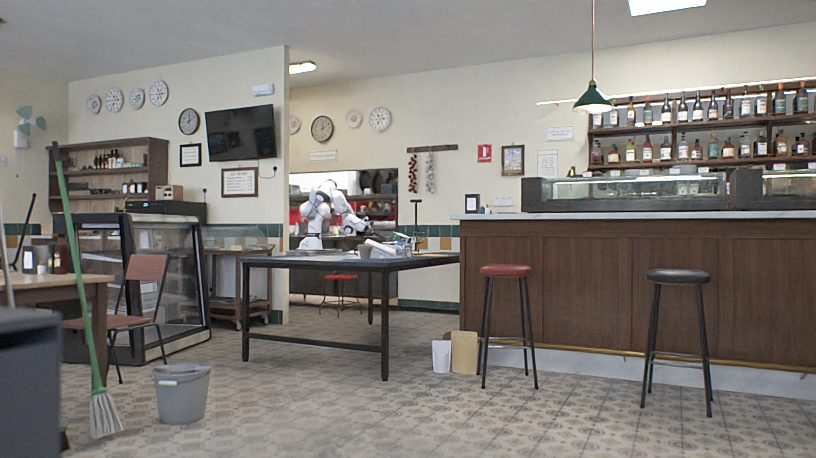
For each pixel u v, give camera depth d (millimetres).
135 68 6681
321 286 6994
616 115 5627
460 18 5068
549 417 2943
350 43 5758
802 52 5085
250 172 5963
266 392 3377
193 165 6308
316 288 7026
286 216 5841
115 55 6184
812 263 3278
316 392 3381
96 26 5302
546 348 3785
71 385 3512
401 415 2966
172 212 5770
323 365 4056
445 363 3851
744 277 3425
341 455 2437
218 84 6189
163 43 5779
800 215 3169
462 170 6490
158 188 6070
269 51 5886
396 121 6863
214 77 6215
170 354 4394
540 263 3949
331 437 2648
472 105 6442
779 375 3331
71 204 7238
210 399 3234
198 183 6310
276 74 5844
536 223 3961
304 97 7457
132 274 3502
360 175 8802
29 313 1594
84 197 6755
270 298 5769
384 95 6937
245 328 4151
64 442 2455
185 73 6406
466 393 3371
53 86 7142
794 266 3315
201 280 4933
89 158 7091
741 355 3429
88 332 2672
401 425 2814
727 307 3453
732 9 4840
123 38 5632
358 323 5888
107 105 6934
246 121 5826
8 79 6662
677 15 4979
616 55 5771
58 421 1600
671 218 3461
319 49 5953
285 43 5765
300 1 4704
